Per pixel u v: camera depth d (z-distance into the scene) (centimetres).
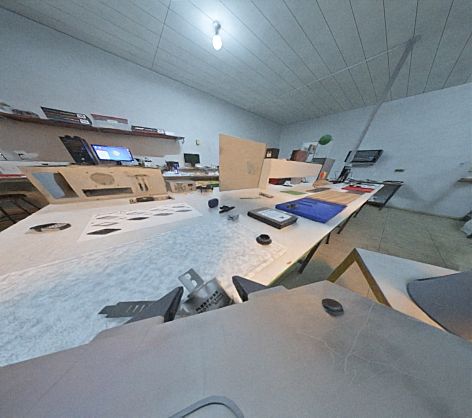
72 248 24.9
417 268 40.9
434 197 250.5
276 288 7.0
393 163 274.6
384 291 32.4
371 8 111.0
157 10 119.5
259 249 26.7
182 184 76.2
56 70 153.1
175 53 165.2
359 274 101.6
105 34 144.4
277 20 123.2
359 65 171.0
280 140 445.7
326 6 111.0
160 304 6.8
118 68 178.7
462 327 23.5
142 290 17.0
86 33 144.3
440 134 224.3
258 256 24.5
